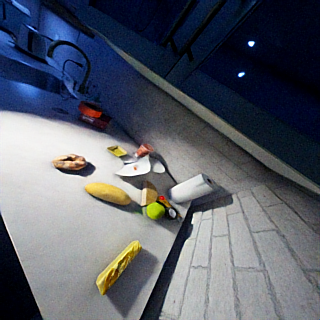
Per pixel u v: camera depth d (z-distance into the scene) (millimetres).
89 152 465
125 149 645
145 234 343
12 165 281
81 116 582
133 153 663
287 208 315
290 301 167
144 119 723
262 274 213
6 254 603
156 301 276
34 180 283
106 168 453
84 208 301
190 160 622
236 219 383
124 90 758
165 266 363
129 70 706
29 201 249
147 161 548
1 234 640
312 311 150
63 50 1023
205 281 257
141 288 248
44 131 414
